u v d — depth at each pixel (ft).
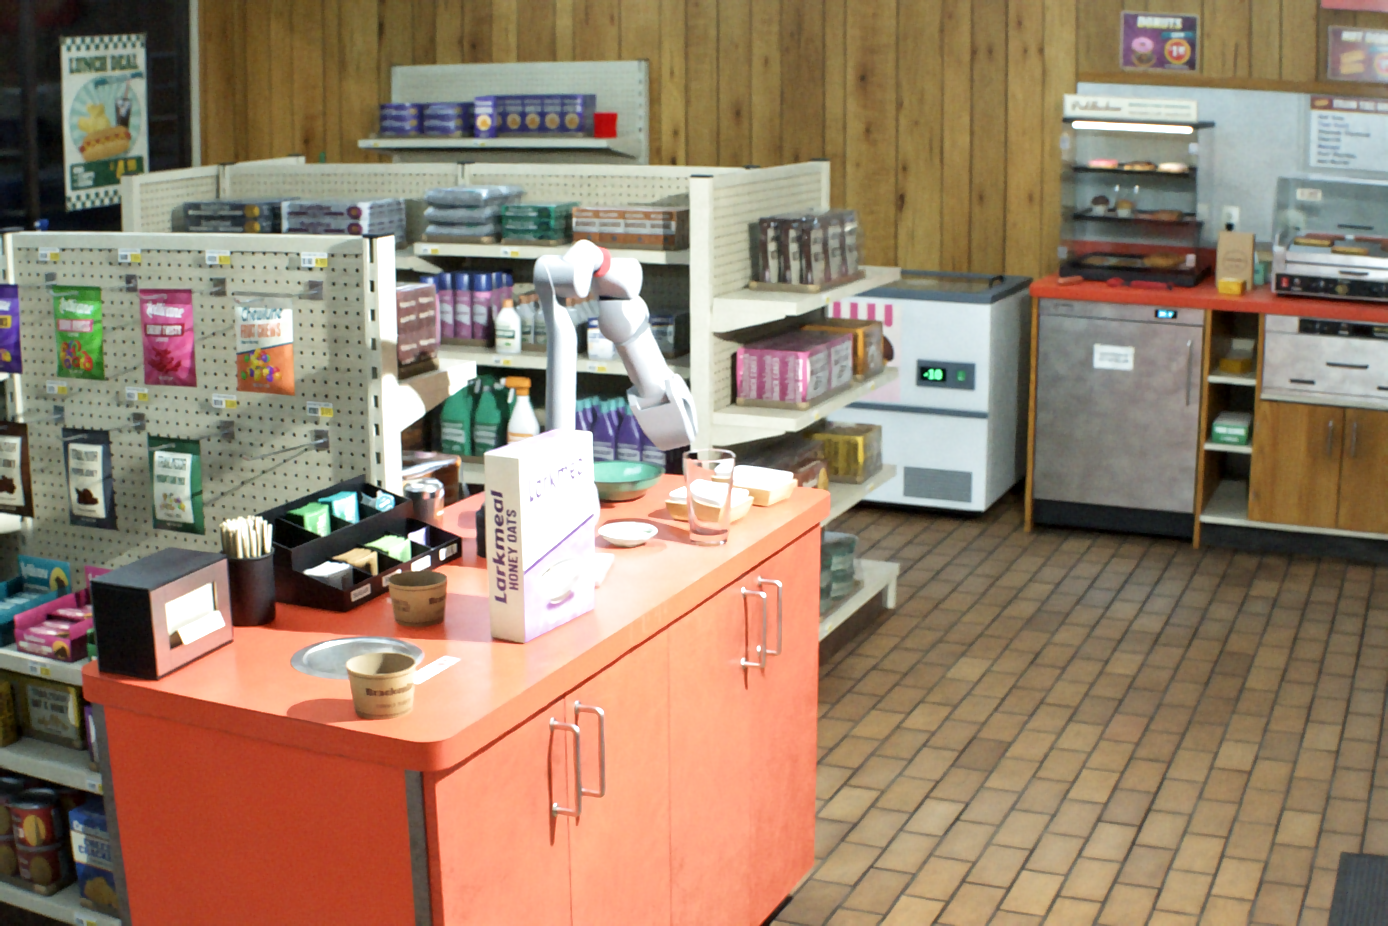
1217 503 20.728
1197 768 13.834
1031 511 21.044
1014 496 22.751
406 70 25.617
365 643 8.134
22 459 10.737
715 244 15.126
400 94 25.750
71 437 10.375
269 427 10.546
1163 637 17.098
